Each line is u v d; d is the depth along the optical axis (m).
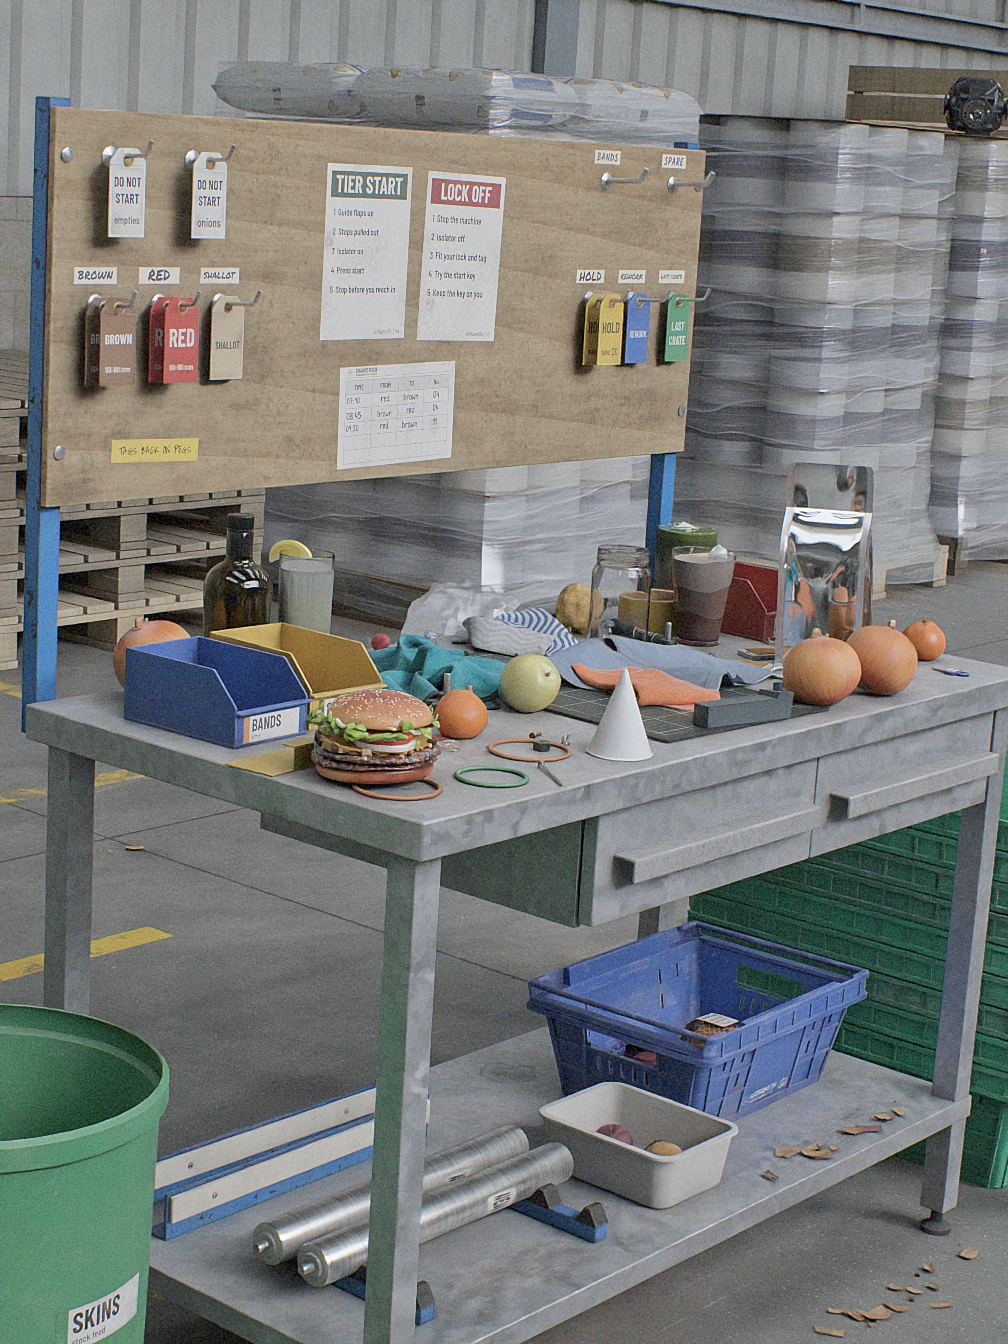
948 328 9.002
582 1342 2.995
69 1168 2.253
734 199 8.086
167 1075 2.402
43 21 7.836
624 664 3.030
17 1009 2.563
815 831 2.906
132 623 6.816
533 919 4.651
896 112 10.318
